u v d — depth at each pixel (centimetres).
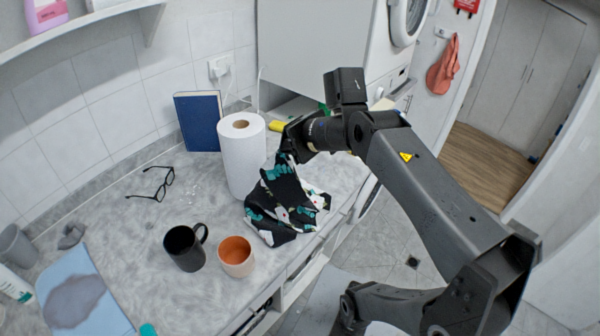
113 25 49.1
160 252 55.0
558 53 164.1
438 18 136.5
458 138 273.4
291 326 115.9
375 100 89.6
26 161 41.5
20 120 36.6
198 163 81.4
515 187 209.0
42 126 43.3
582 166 101.7
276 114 118.0
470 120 297.4
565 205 121.7
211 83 89.4
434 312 16.8
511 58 214.9
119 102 62.4
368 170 83.7
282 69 93.3
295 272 115.7
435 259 18.1
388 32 72.7
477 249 14.2
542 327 94.8
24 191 42.8
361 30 64.5
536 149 239.8
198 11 68.7
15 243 35.2
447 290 15.4
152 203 66.6
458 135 279.1
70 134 52.2
